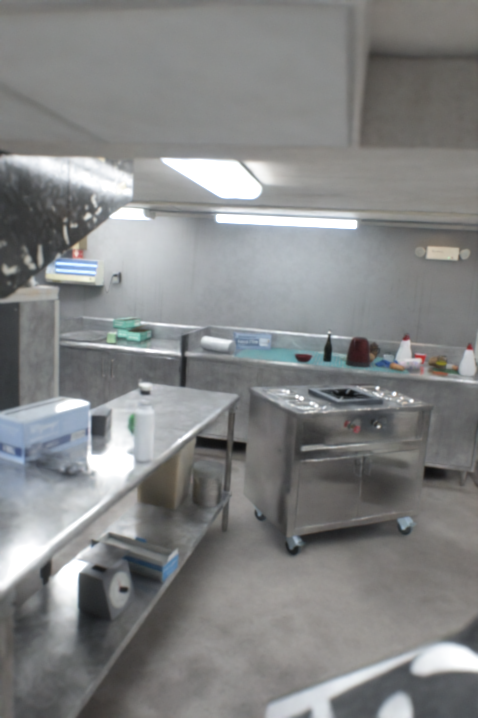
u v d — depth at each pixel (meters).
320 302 5.117
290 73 0.775
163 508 3.051
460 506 3.989
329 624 2.546
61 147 1.387
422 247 4.851
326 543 3.311
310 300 5.135
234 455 4.765
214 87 0.856
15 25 0.673
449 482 4.453
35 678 1.764
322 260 5.055
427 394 4.318
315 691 1.013
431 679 0.887
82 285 5.615
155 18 0.629
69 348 4.905
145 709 1.993
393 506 3.353
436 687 0.862
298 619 2.568
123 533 2.742
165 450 2.195
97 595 2.076
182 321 5.440
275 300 5.206
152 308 5.488
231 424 3.251
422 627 2.568
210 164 2.066
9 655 1.314
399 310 4.974
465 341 4.892
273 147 1.234
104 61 0.775
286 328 5.224
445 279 4.849
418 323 4.956
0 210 1.511
